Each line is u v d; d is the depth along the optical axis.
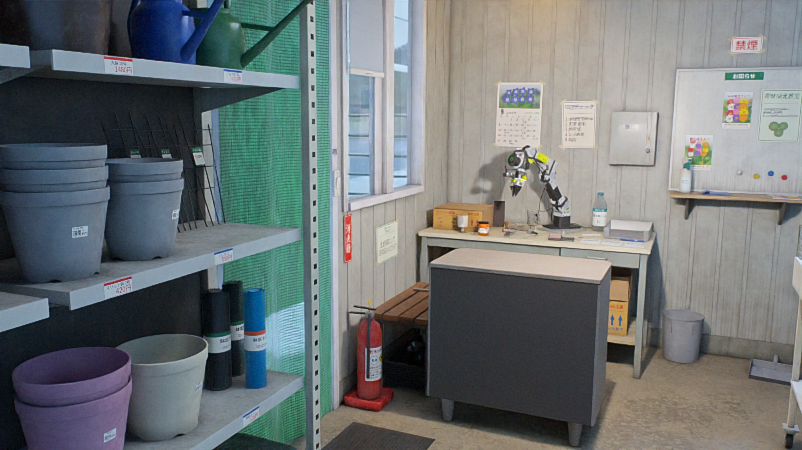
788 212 3.943
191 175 2.205
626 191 4.278
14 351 1.663
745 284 4.081
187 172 2.186
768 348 4.076
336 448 2.963
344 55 3.207
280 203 2.729
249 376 2.163
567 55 4.306
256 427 2.622
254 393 2.031
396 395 3.545
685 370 3.930
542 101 4.407
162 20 1.702
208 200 2.245
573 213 4.427
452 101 4.646
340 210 3.304
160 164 1.580
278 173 2.701
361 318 3.595
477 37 4.517
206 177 2.228
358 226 3.497
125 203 1.564
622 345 4.351
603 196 4.338
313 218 2.094
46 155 1.333
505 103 4.498
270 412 2.688
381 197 3.663
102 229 1.462
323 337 3.106
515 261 3.181
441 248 4.702
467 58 4.563
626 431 3.160
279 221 2.732
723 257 4.111
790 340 4.031
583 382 2.920
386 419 3.264
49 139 1.712
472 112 4.601
